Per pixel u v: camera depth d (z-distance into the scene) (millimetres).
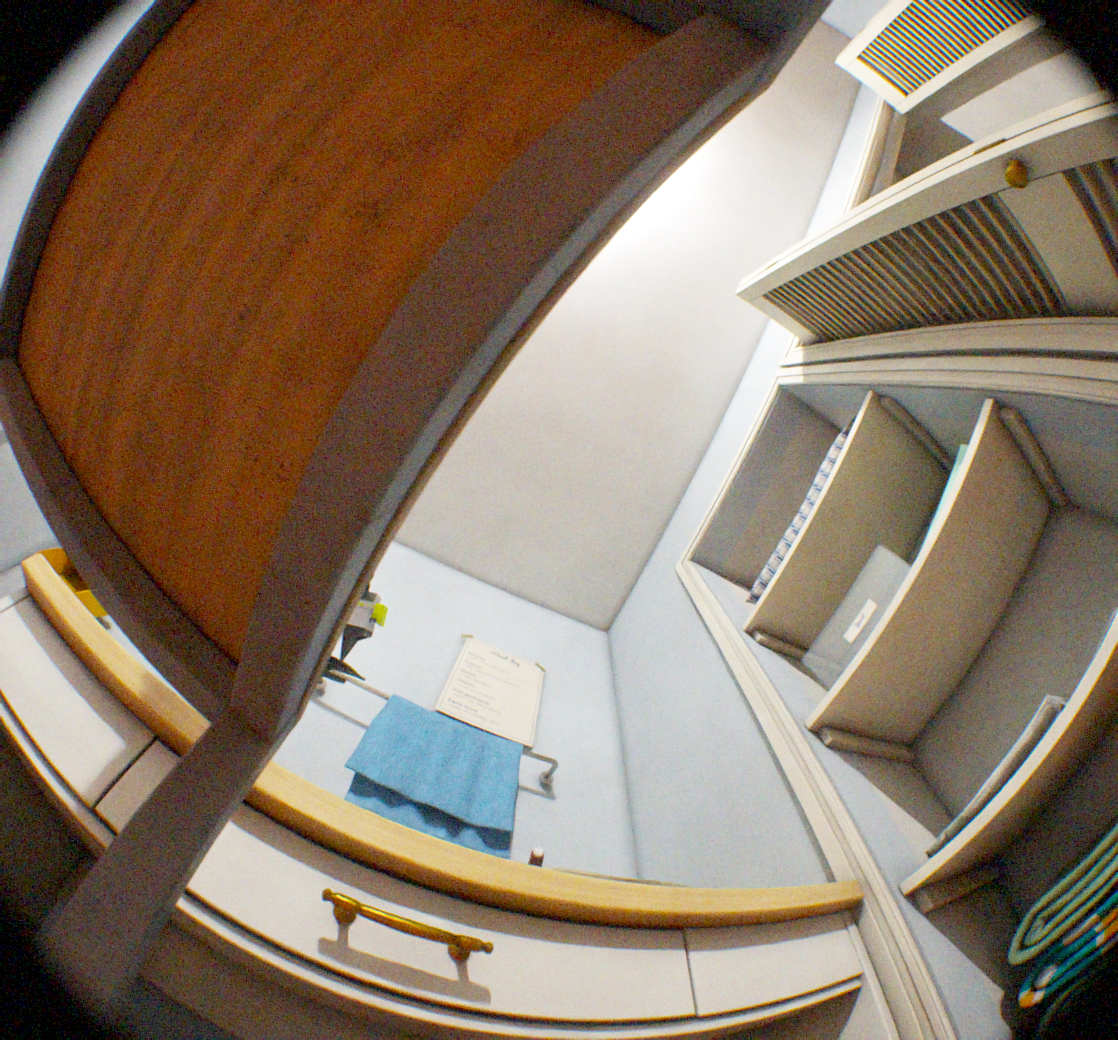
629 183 87
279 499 134
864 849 355
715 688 933
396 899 212
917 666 576
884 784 511
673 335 1544
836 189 1153
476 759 843
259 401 122
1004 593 535
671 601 1419
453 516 1782
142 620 126
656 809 887
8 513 374
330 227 104
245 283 107
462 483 1737
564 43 80
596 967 210
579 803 960
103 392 115
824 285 770
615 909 250
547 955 211
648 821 887
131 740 180
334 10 61
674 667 1183
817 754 546
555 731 1195
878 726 620
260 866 176
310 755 724
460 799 722
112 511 135
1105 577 315
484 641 1469
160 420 122
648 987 197
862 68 656
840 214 1053
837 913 297
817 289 794
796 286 854
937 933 199
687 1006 181
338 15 63
